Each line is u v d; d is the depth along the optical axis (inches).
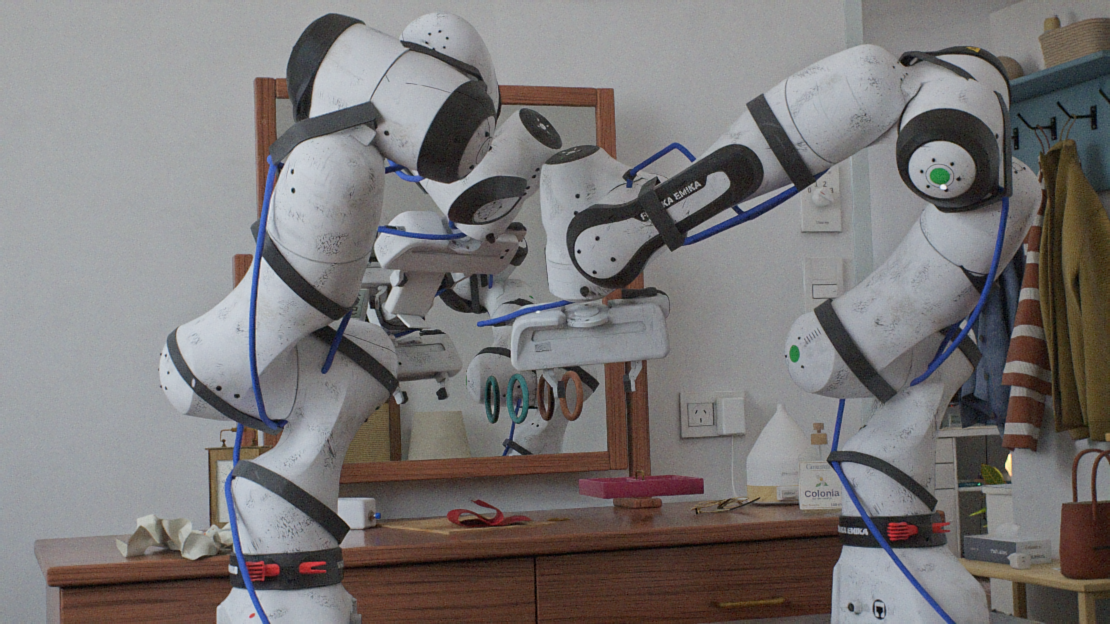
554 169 77.93
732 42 110.24
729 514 93.85
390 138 63.68
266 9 100.13
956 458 349.74
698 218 72.48
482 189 78.74
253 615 66.18
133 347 96.42
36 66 95.57
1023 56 181.29
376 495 100.60
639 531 85.46
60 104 95.88
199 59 98.64
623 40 107.67
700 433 107.52
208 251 98.16
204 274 98.00
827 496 90.22
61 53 96.07
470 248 86.06
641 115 107.78
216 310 67.68
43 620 93.94
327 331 69.24
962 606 73.42
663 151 75.21
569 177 77.71
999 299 177.40
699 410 107.56
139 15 97.64
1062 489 176.03
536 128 80.65
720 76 109.81
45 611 94.00
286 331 66.09
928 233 72.44
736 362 108.98
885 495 76.19
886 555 75.43
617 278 74.71
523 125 80.37
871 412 79.90
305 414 69.14
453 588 82.70
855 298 75.68
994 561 173.99
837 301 76.39
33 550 93.98
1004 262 72.23
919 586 72.93
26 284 94.69
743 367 109.12
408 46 64.48
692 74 109.15
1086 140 170.15
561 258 79.42
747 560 88.04
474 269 88.58
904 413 77.64
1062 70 163.94
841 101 69.45
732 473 107.34
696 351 108.09
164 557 78.75
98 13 96.88
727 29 110.17
